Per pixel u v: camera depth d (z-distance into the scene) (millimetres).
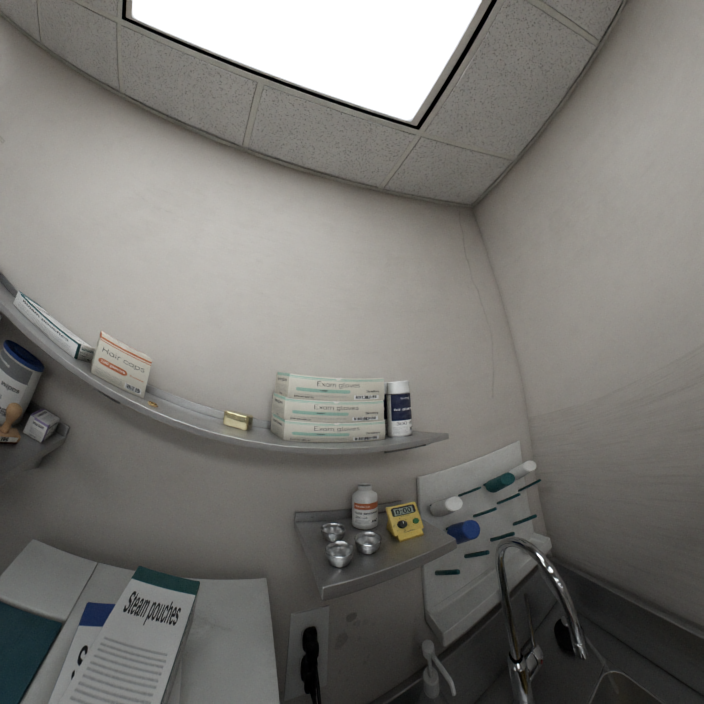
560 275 615
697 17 459
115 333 272
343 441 171
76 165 612
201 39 856
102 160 692
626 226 495
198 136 1008
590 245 580
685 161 393
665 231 353
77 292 296
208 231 701
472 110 954
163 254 564
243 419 188
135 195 669
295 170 1080
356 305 659
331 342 525
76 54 871
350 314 625
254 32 846
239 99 937
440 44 861
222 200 821
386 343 556
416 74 905
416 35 849
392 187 1126
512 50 856
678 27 534
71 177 567
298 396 279
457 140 1013
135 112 939
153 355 283
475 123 980
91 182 605
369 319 624
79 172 601
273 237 782
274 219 845
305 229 857
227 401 254
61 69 864
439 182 1118
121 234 537
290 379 317
